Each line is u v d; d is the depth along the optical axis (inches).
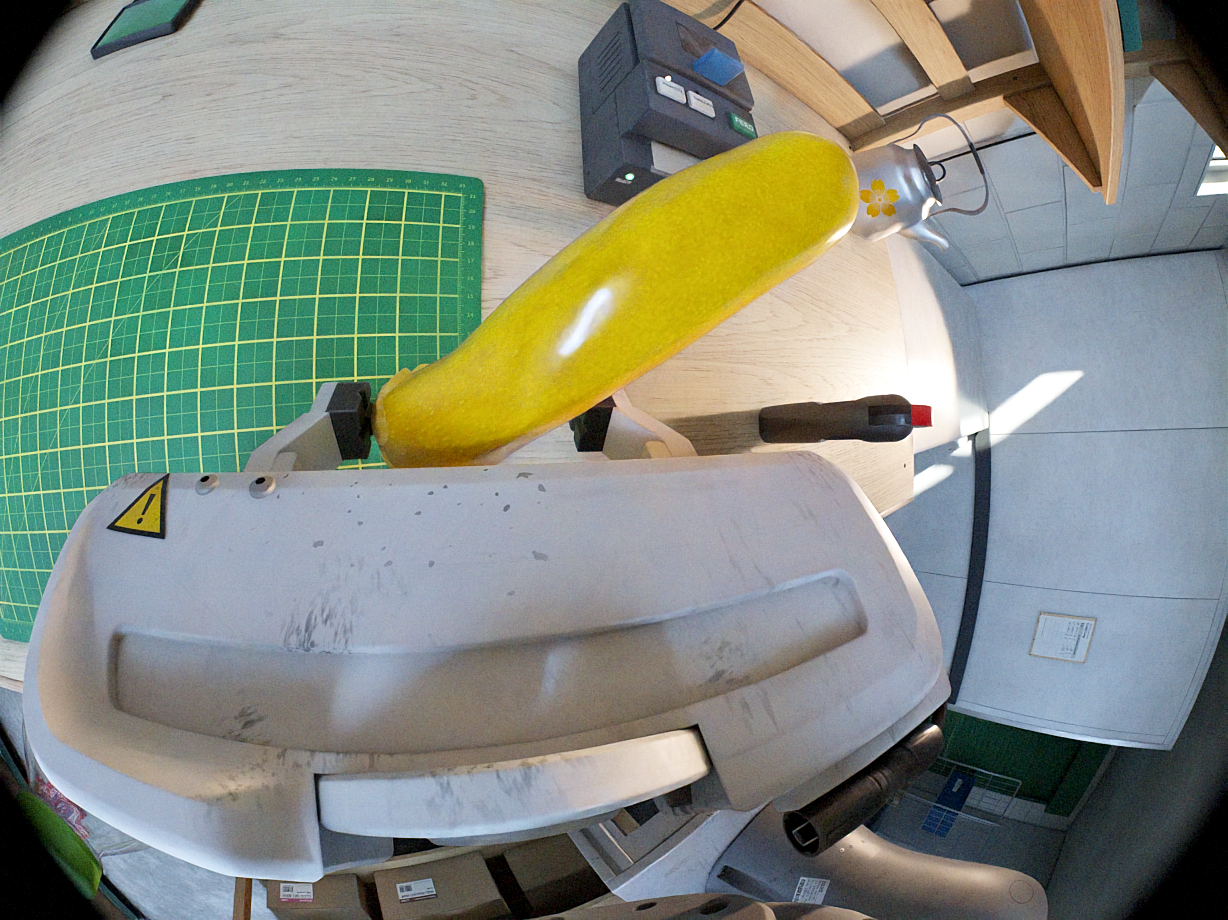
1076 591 38.40
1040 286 42.67
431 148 8.89
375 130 7.99
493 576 2.43
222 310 6.26
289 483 2.50
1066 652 37.48
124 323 4.65
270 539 2.11
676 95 8.34
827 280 18.75
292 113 6.59
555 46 10.78
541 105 10.60
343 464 7.95
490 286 9.96
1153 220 15.66
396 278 8.55
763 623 2.66
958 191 28.75
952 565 61.08
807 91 18.82
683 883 11.87
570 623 2.31
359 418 3.87
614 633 2.42
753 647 2.50
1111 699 26.14
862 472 20.00
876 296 22.27
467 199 9.40
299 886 19.25
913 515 68.87
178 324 5.61
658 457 4.13
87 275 3.66
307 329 7.46
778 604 2.80
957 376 39.40
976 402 46.53
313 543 2.21
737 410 14.58
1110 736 23.15
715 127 9.25
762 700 2.10
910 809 106.26
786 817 2.05
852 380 19.58
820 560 3.09
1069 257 34.66
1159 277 21.55
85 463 4.02
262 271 6.74
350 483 2.67
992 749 90.93
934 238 18.51
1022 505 49.32
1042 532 45.61
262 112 6.07
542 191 10.69
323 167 7.38
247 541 2.03
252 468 2.79
